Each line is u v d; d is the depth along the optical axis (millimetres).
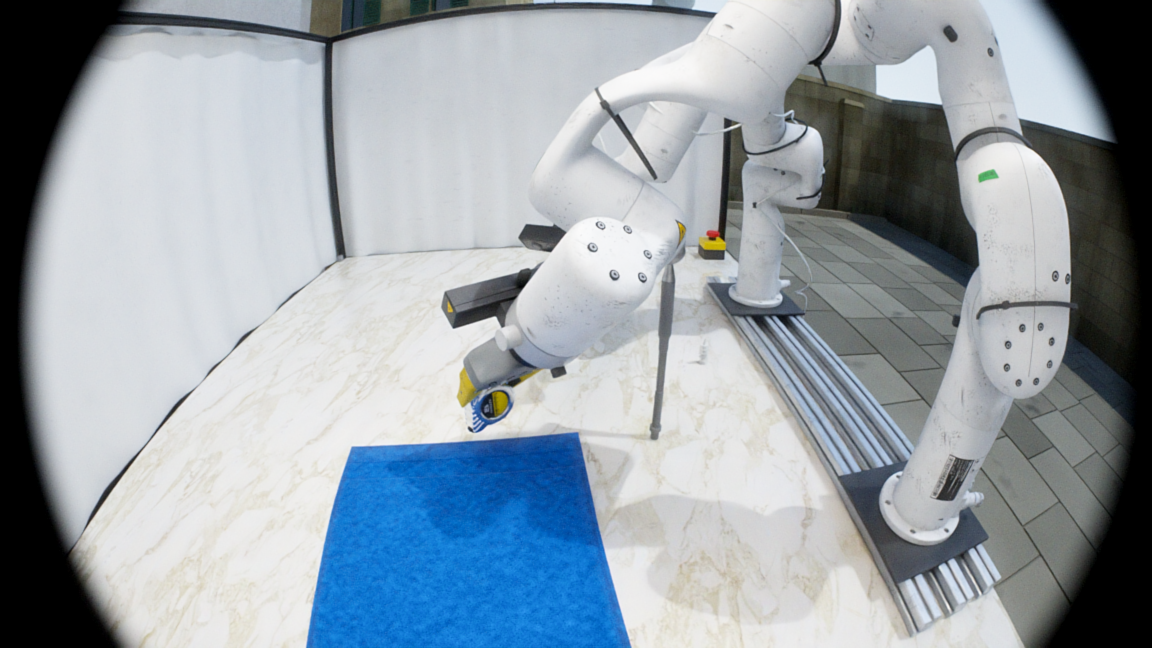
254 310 934
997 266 215
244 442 563
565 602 387
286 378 742
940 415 346
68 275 314
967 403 309
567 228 377
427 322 963
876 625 310
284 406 662
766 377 760
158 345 580
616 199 353
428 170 1345
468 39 1164
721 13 288
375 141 1287
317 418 642
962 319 333
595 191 350
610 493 532
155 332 571
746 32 273
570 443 612
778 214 885
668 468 570
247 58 726
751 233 903
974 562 310
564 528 477
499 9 1095
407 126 1271
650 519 492
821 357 773
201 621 266
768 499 506
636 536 470
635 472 565
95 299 387
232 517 424
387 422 647
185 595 287
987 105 214
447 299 422
